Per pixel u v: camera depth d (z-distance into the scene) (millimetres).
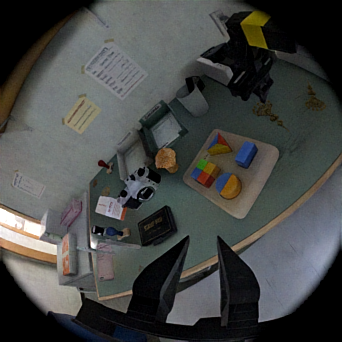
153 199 478
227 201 321
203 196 381
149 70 542
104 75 500
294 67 333
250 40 158
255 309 62
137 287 86
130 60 490
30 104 446
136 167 590
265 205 283
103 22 344
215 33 477
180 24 429
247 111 396
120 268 441
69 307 1334
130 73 527
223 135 403
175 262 110
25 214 830
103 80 511
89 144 685
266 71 229
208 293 426
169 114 606
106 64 472
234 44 194
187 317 415
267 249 386
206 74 538
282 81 351
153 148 546
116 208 505
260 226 272
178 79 602
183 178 419
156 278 93
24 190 702
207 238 330
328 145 225
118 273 437
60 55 378
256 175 300
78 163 733
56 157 662
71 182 798
